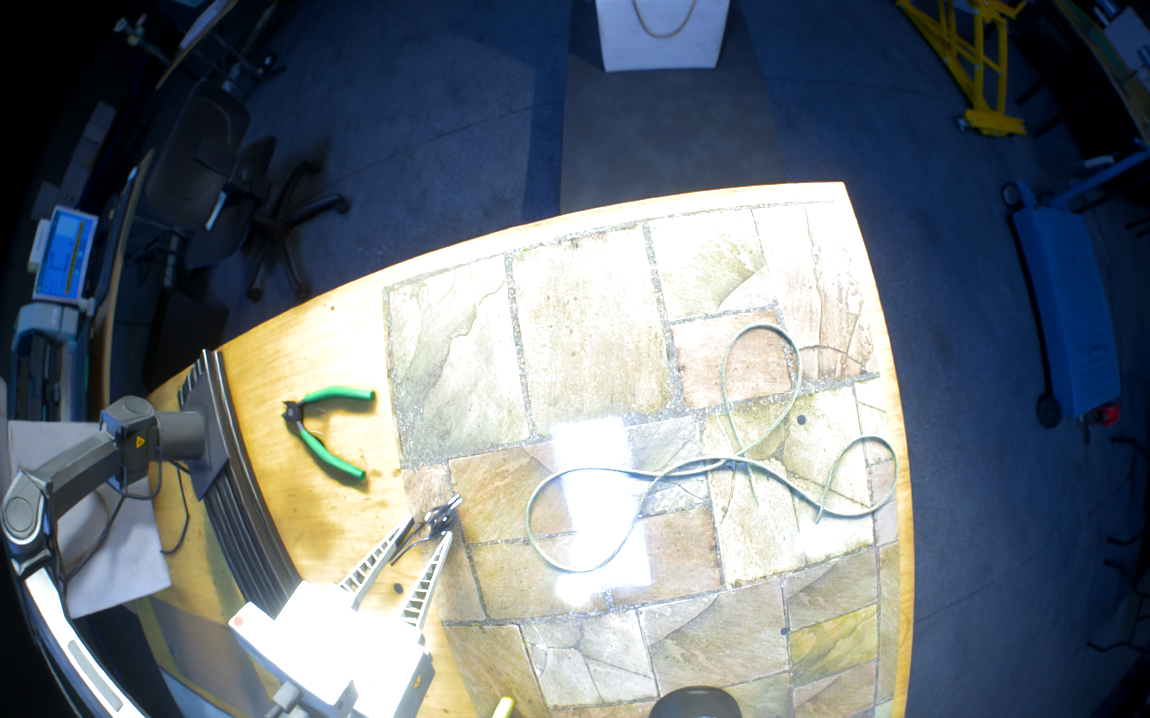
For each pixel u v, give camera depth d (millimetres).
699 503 369
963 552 1110
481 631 365
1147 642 1040
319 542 368
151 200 350
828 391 372
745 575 366
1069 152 1174
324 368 375
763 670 362
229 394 370
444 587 366
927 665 1095
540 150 1162
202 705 351
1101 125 1002
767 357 373
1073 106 812
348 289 378
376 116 1177
